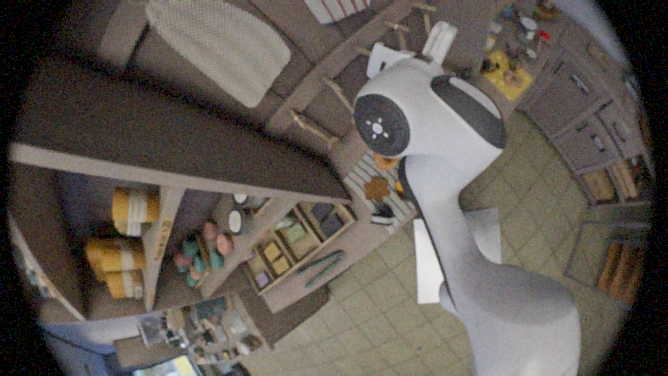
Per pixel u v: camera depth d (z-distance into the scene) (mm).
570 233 672
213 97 315
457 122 144
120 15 71
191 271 545
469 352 940
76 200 170
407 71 163
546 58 324
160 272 507
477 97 141
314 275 734
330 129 649
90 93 85
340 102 566
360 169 694
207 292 571
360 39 380
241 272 849
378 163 631
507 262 967
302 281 757
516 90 425
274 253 792
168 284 505
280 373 1782
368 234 655
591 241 506
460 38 389
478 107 131
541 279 81
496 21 426
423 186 227
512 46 411
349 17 327
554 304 54
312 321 1664
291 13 262
